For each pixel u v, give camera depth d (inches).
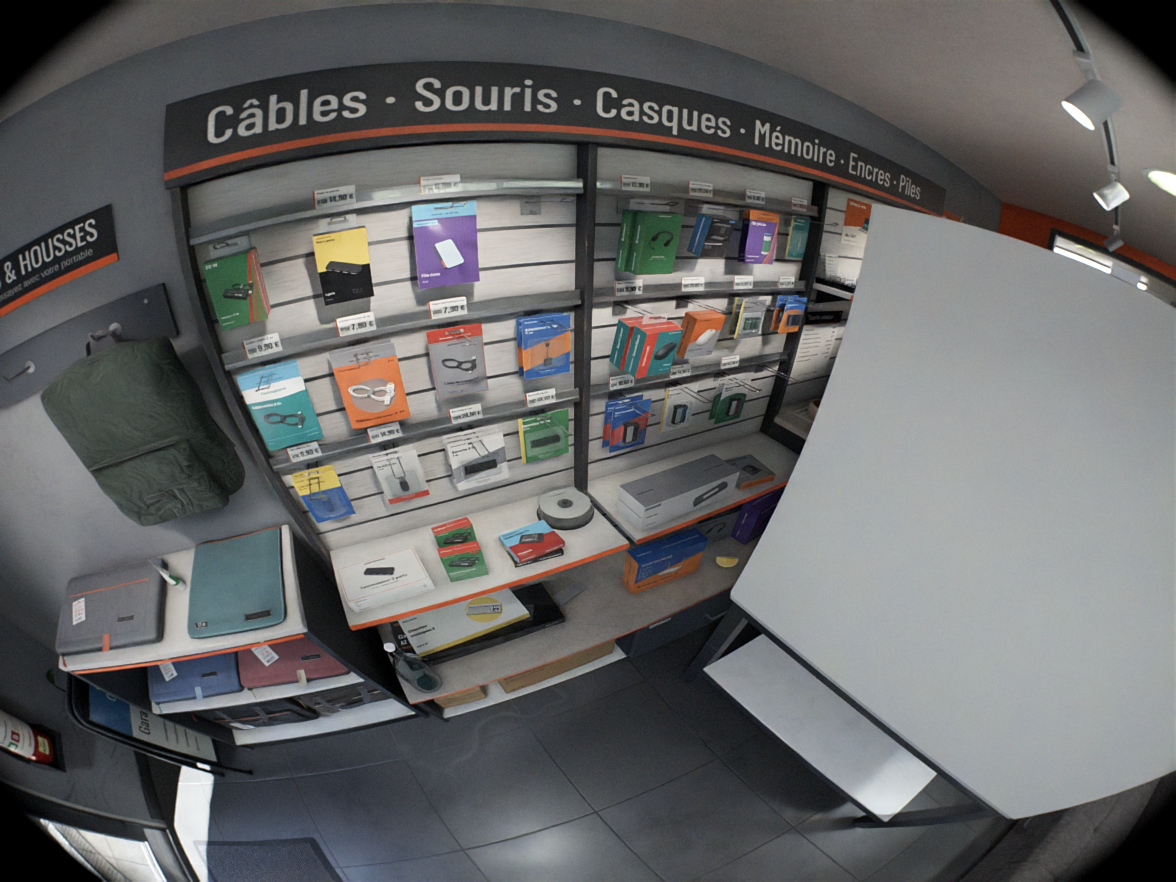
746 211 34.48
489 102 19.24
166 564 28.13
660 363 36.39
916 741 21.35
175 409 19.85
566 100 20.96
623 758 43.87
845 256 46.57
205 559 29.86
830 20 12.94
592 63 21.71
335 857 23.10
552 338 33.66
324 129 16.13
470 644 42.44
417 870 24.31
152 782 22.12
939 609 19.83
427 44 16.15
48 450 18.35
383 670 42.03
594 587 53.38
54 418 13.98
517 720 48.95
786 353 50.96
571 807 36.65
